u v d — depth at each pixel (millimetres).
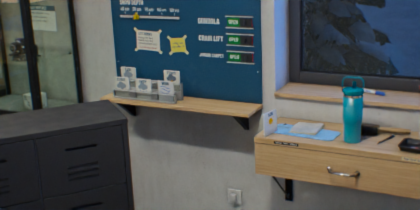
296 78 3345
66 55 3737
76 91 3775
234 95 3302
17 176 2591
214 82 3338
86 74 3743
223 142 3425
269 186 3364
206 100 3354
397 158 2654
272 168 2946
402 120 2937
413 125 2920
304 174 2877
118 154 2745
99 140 2695
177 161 3603
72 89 3785
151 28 3431
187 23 3319
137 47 3504
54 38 3745
